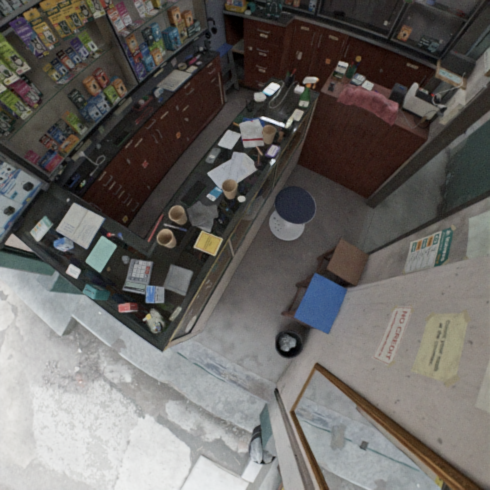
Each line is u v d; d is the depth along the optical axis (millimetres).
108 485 1629
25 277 2101
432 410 412
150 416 1844
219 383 1834
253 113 1346
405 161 1539
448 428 357
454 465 308
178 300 1008
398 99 1351
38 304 2015
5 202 1006
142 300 1006
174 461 1718
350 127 1554
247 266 2001
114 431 1786
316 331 1533
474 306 443
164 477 1670
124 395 1894
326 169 2151
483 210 629
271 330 1842
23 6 673
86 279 1033
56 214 1145
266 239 2071
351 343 962
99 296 927
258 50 2080
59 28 788
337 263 1424
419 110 1289
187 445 1770
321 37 1859
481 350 378
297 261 2012
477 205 665
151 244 1086
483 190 1654
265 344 1809
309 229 2100
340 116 1513
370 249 2043
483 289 439
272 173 1387
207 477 1656
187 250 1077
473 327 421
